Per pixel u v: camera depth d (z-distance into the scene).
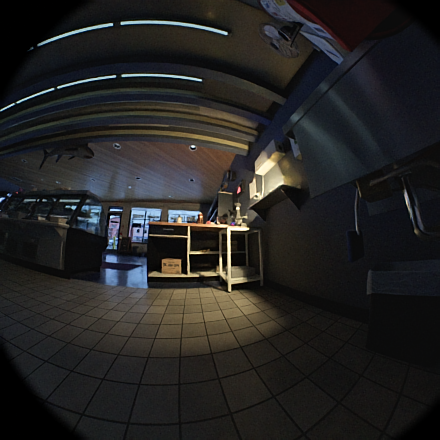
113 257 3.269
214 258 2.366
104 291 0.820
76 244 0.927
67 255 0.755
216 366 0.344
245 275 1.500
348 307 0.559
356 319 0.484
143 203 5.563
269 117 1.515
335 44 0.153
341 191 0.705
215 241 2.442
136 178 3.510
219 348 0.463
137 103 1.117
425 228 0.104
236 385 0.251
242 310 0.895
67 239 0.777
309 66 0.713
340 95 0.123
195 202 6.502
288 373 0.284
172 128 1.763
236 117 1.755
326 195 0.824
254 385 0.248
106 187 3.524
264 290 1.350
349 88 0.104
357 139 0.120
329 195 0.799
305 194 1.025
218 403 0.173
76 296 0.521
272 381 0.258
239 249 2.437
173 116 1.388
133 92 0.828
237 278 1.434
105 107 0.921
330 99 0.143
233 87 1.228
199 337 0.539
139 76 0.772
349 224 0.651
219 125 1.639
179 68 0.718
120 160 2.476
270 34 0.373
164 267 1.635
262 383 0.254
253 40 0.585
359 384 0.130
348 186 0.654
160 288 1.282
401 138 0.065
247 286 1.534
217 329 0.633
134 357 0.285
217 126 1.621
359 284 0.534
